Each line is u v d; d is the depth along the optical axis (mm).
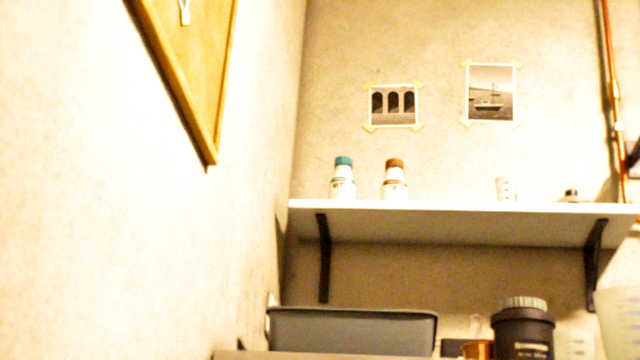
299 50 2157
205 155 1185
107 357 830
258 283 1631
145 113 937
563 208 1728
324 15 2264
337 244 1959
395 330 1390
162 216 1005
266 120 1694
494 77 2119
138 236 919
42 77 678
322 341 1396
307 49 2219
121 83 859
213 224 1260
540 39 2158
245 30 1476
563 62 2120
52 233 700
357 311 1409
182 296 1096
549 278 1870
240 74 1439
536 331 1370
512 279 1878
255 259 1597
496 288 1872
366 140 2076
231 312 1392
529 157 2010
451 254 1919
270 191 1752
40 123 675
